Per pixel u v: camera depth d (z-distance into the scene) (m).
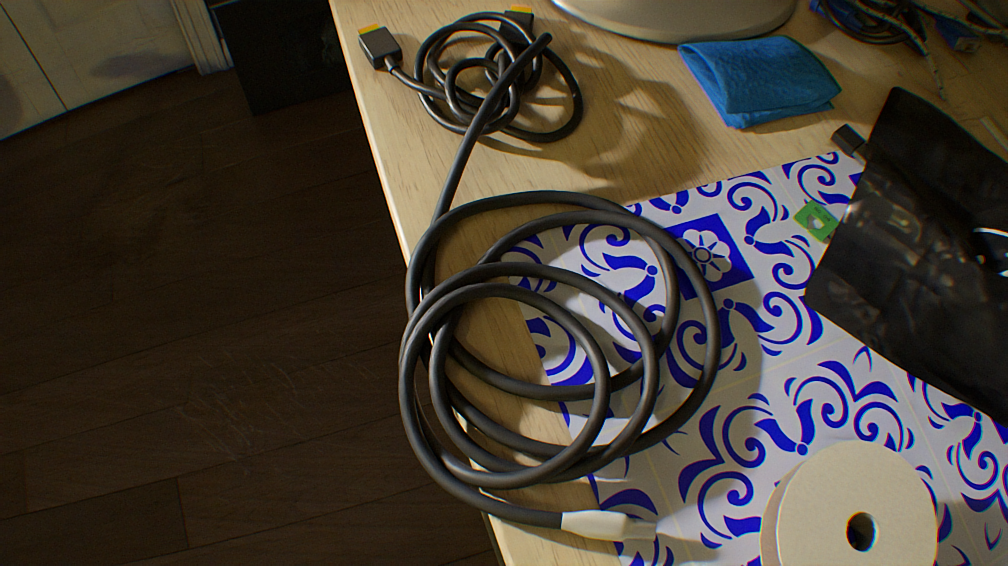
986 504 0.265
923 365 0.301
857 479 0.254
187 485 0.993
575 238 0.341
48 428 1.030
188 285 1.180
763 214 0.350
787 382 0.301
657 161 0.369
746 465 0.282
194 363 1.101
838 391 0.298
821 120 0.390
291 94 1.372
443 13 0.435
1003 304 0.294
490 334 0.316
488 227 0.346
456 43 0.419
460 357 0.302
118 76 1.404
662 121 0.385
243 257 1.210
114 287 1.178
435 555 0.951
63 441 1.019
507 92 0.360
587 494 0.278
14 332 1.126
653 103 0.392
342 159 1.326
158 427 1.041
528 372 0.306
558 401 0.295
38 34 1.203
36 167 1.344
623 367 0.306
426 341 0.311
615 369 0.306
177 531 0.954
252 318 1.146
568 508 0.275
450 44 0.418
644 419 0.278
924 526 0.241
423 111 0.387
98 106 1.437
